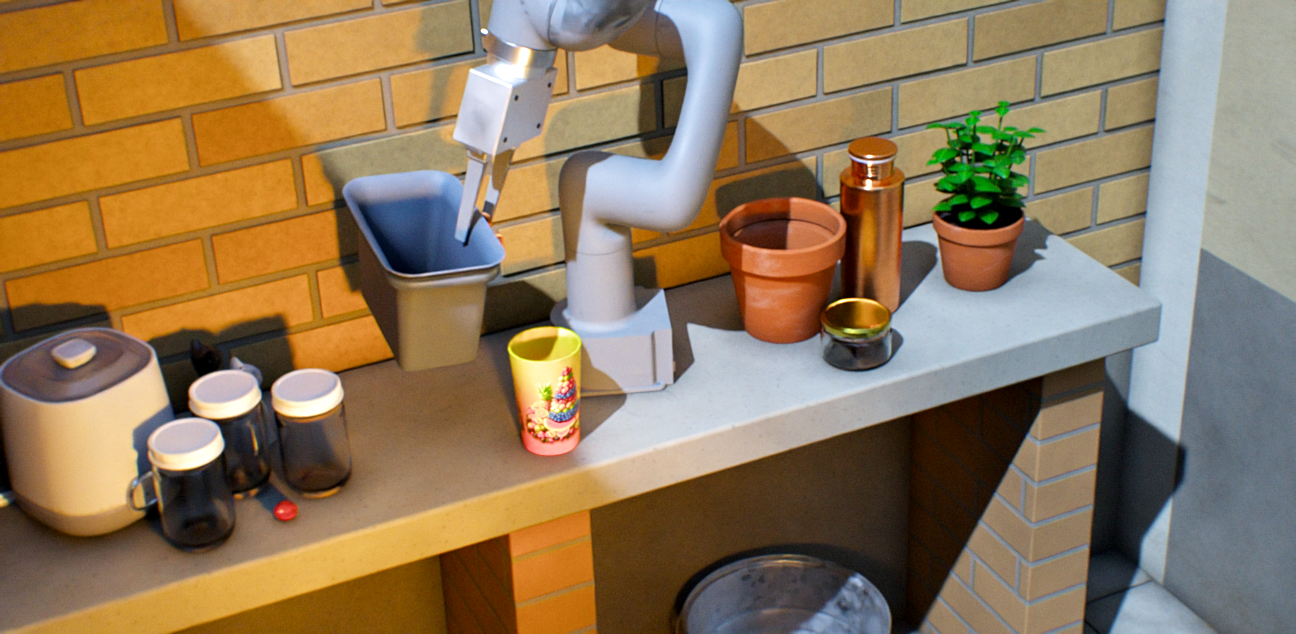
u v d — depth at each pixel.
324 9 2.075
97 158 2.032
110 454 1.925
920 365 2.234
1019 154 2.333
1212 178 2.600
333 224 2.189
